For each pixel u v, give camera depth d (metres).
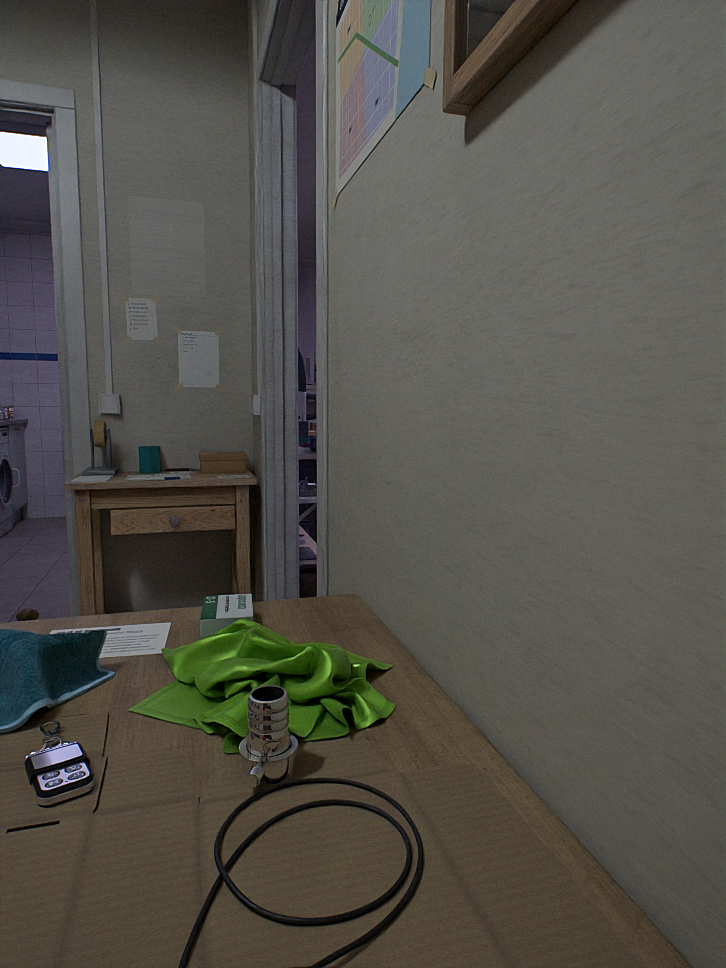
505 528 0.519
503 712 0.531
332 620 0.844
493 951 0.331
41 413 5.519
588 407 0.408
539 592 0.471
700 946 0.329
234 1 2.221
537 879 0.382
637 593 0.368
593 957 0.328
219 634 0.763
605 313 0.389
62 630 0.797
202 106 2.232
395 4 0.738
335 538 1.119
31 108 2.098
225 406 2.380
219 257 2.310
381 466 0.844
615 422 0.383
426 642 0.700
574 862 0.400
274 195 1.947
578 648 0.426
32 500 5.582
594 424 0.403
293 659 0.609
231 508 2.123
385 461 0.826
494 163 0.520
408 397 0.735
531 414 0.475
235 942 0.335
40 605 3.205
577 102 0.411
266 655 0.665
